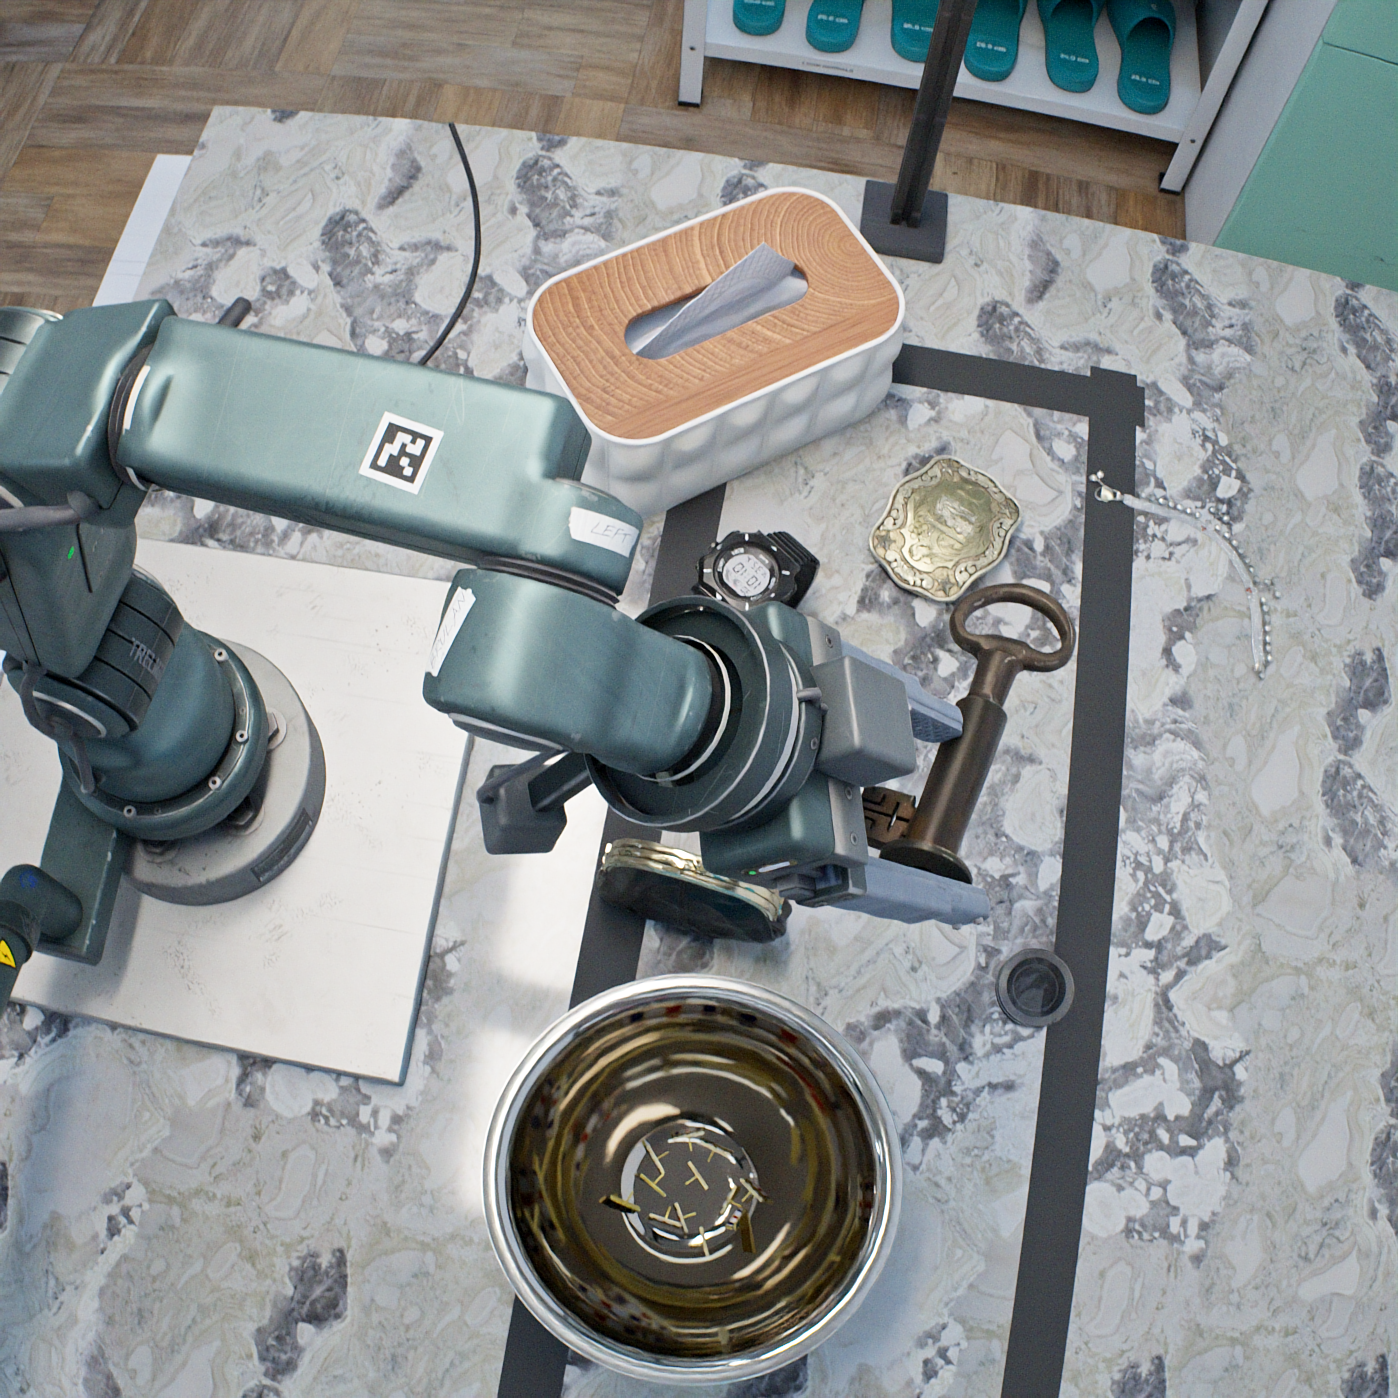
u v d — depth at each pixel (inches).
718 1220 31.16
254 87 82.43
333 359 15.61
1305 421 39.55
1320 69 62.04
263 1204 30.93
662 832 34.45
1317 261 74.79
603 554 15.30
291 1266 30.50
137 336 16.00
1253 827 35.29
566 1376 30.07
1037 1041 33.22
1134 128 78.80
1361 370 40.35
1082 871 34.67
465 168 40.66
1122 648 36.73
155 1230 30.52
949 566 36.58
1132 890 34.58
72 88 82.14
